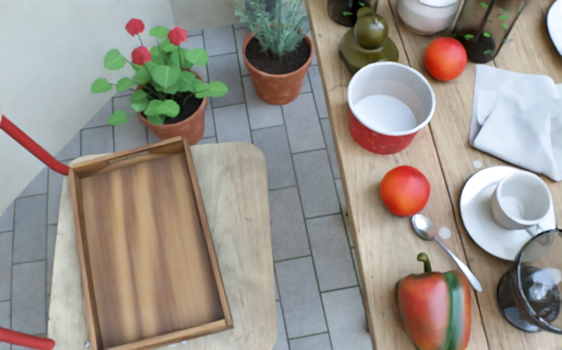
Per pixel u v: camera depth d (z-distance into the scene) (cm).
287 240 132.1
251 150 91.7
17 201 138.8
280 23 130.7
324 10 70.7
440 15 63.0
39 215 136.7
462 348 45.1
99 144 146.4
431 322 44.9
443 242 55.1
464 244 55.0
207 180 89.2
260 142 145.3
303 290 126.2
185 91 123.8
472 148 60.3
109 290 80.0
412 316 46.1
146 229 84.5
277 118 148.8
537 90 63.1
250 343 76.7
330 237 132.2
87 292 76.6
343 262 129.1
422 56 66.8
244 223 85.5
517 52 67.0
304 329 121.9
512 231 54.8
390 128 61.0
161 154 89.5
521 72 65.4
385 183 54.4
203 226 81.2
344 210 135.5
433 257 54.4
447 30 68.8
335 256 129.9
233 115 149.6
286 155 143.3
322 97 151.8
